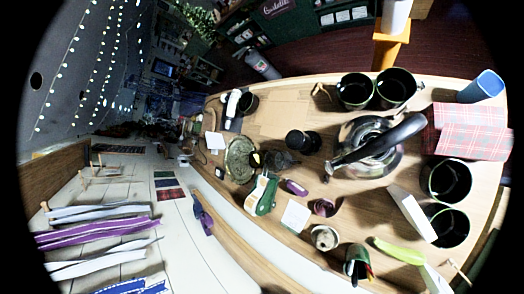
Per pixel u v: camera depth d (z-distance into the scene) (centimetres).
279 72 163.9
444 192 15.2
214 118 87.6
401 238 21.4
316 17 100.1
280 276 19.0
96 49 71.0
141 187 47.4
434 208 15.2
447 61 41.3
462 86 12.2
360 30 90.9
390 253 20.7
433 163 16.6
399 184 24.7
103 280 9.2
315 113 43.8
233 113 71.3
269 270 20.2
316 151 39.8
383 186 27.7
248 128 67.1
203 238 33.9
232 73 247.4
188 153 143.1
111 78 141.2
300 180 46.0
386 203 26.4
